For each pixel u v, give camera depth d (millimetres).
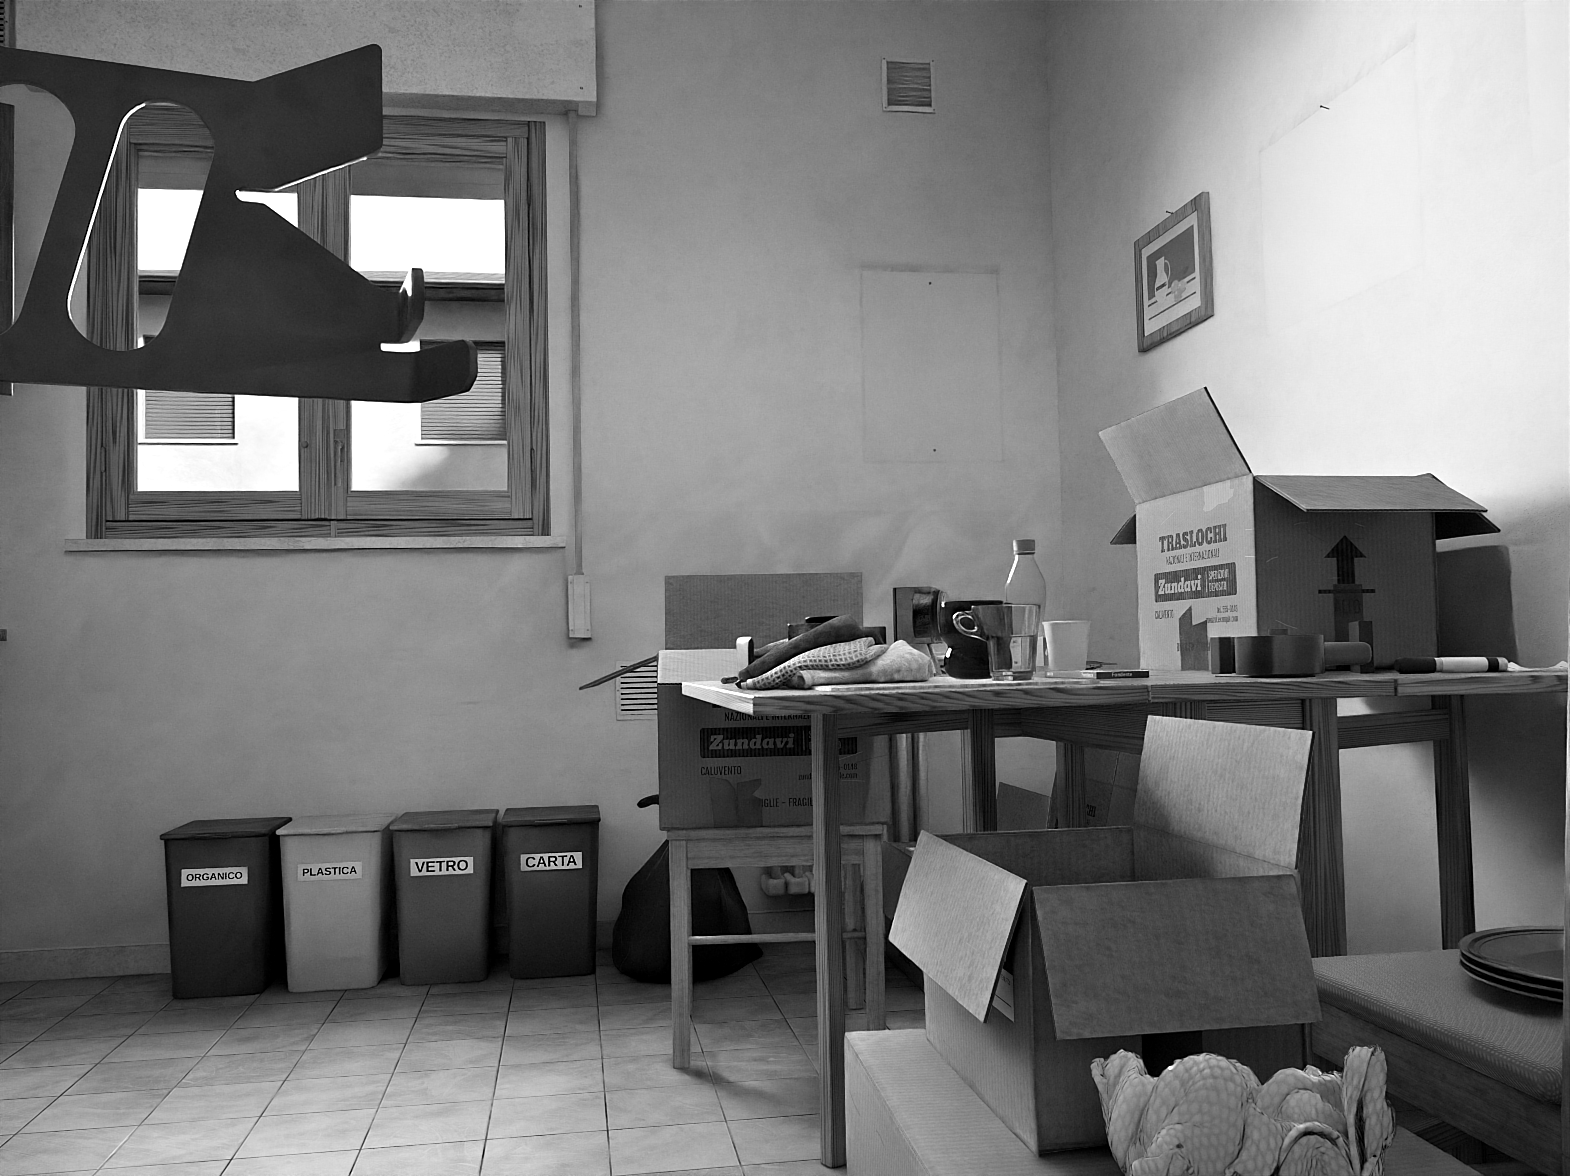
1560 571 1919
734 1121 2234
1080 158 3682
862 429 3779
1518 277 1996
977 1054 1095
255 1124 2270
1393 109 2291
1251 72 2761
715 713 2572
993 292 3862
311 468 3529
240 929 3155
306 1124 2264
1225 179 2876
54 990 3251
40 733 3396
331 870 3188
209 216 936
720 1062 2560
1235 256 2838
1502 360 2032
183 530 3479
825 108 3810
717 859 2555
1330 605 1967
